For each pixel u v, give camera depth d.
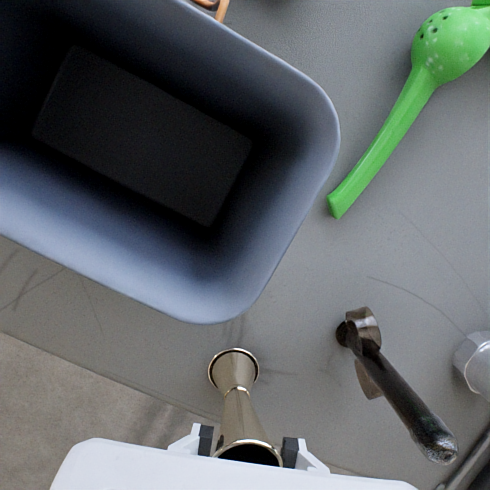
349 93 0.316
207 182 0.320
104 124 0.304
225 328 0.354
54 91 0.296
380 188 0.336
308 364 0.369
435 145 0.331
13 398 1.156
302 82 0.179
